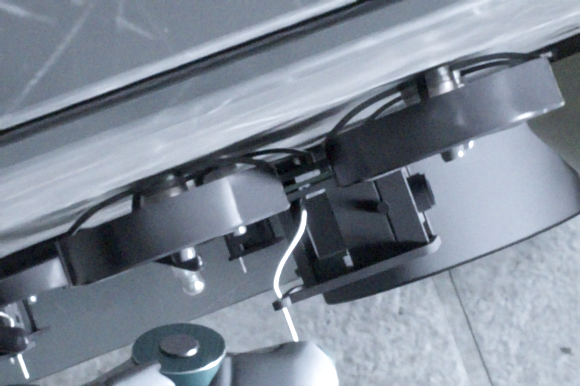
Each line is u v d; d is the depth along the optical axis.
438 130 0.276
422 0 0.181
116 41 0.176
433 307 0.892
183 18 0.177
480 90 0.276
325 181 0.319
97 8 0.176
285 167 0.346
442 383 0.890
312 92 0.217
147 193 0.302
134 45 0.176
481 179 0.565
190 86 0.177
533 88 0.282
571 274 0.902
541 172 0.577
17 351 0.350
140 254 0.285
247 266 0.861
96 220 0.471
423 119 0.276
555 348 0.899
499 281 0.897
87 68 0.176
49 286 0.544
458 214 0.563
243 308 0.879
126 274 0.853
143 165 0.243
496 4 0.183
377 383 0.886
